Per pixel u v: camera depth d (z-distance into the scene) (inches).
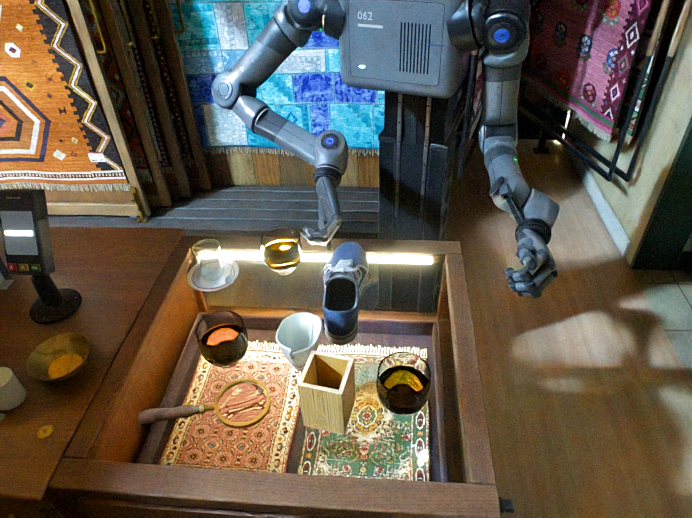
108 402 34.18
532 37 109.69
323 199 44.09
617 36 85.01
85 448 31.53
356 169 112.21
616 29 84.92
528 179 122.12
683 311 86.87
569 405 73.29
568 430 70.18
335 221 42.86
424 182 59.49
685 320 85.24
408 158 58.54
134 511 30.80
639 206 93.16
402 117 55.92
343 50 45.86
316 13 44.81
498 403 74.01
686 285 91.87
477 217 110.51
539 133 135.87
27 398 34.58
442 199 60.20
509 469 66.13
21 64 87.45
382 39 43.71
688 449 67.19
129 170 99.86
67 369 36.03
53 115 93.45
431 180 59.14
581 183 120.05
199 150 108.40
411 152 57.91
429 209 61.73
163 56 95.74
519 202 37.90
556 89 105.00
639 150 89.42
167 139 103.10
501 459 67.26
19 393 34.03
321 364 32.00
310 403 30.58
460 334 37.96
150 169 103.97
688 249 91.87
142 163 103.12
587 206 112.52
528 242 33.96
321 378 32.96
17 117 94.30
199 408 32.98
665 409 72.11
